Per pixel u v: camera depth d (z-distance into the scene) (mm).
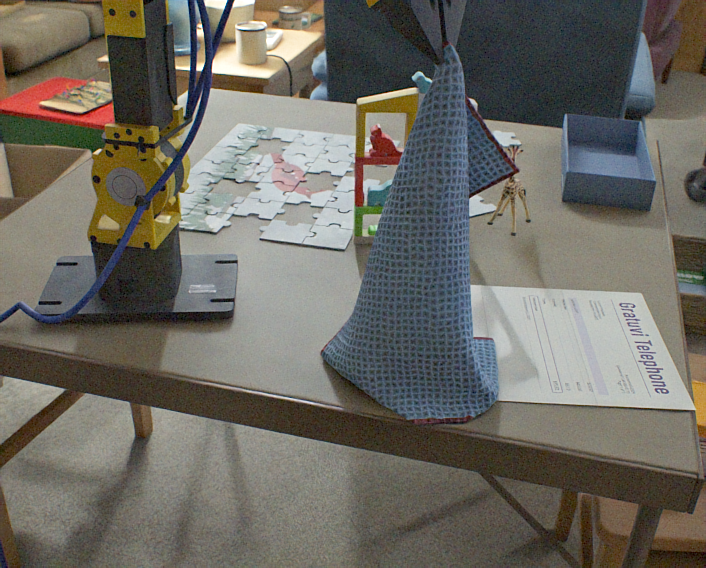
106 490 1655
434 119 704
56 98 2710
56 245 1041
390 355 770
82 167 1254
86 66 3384
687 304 2148
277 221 1109
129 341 867
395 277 750
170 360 841
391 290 754
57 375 859
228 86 2171
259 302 940
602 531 1011
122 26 765
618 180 1166
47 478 1678
